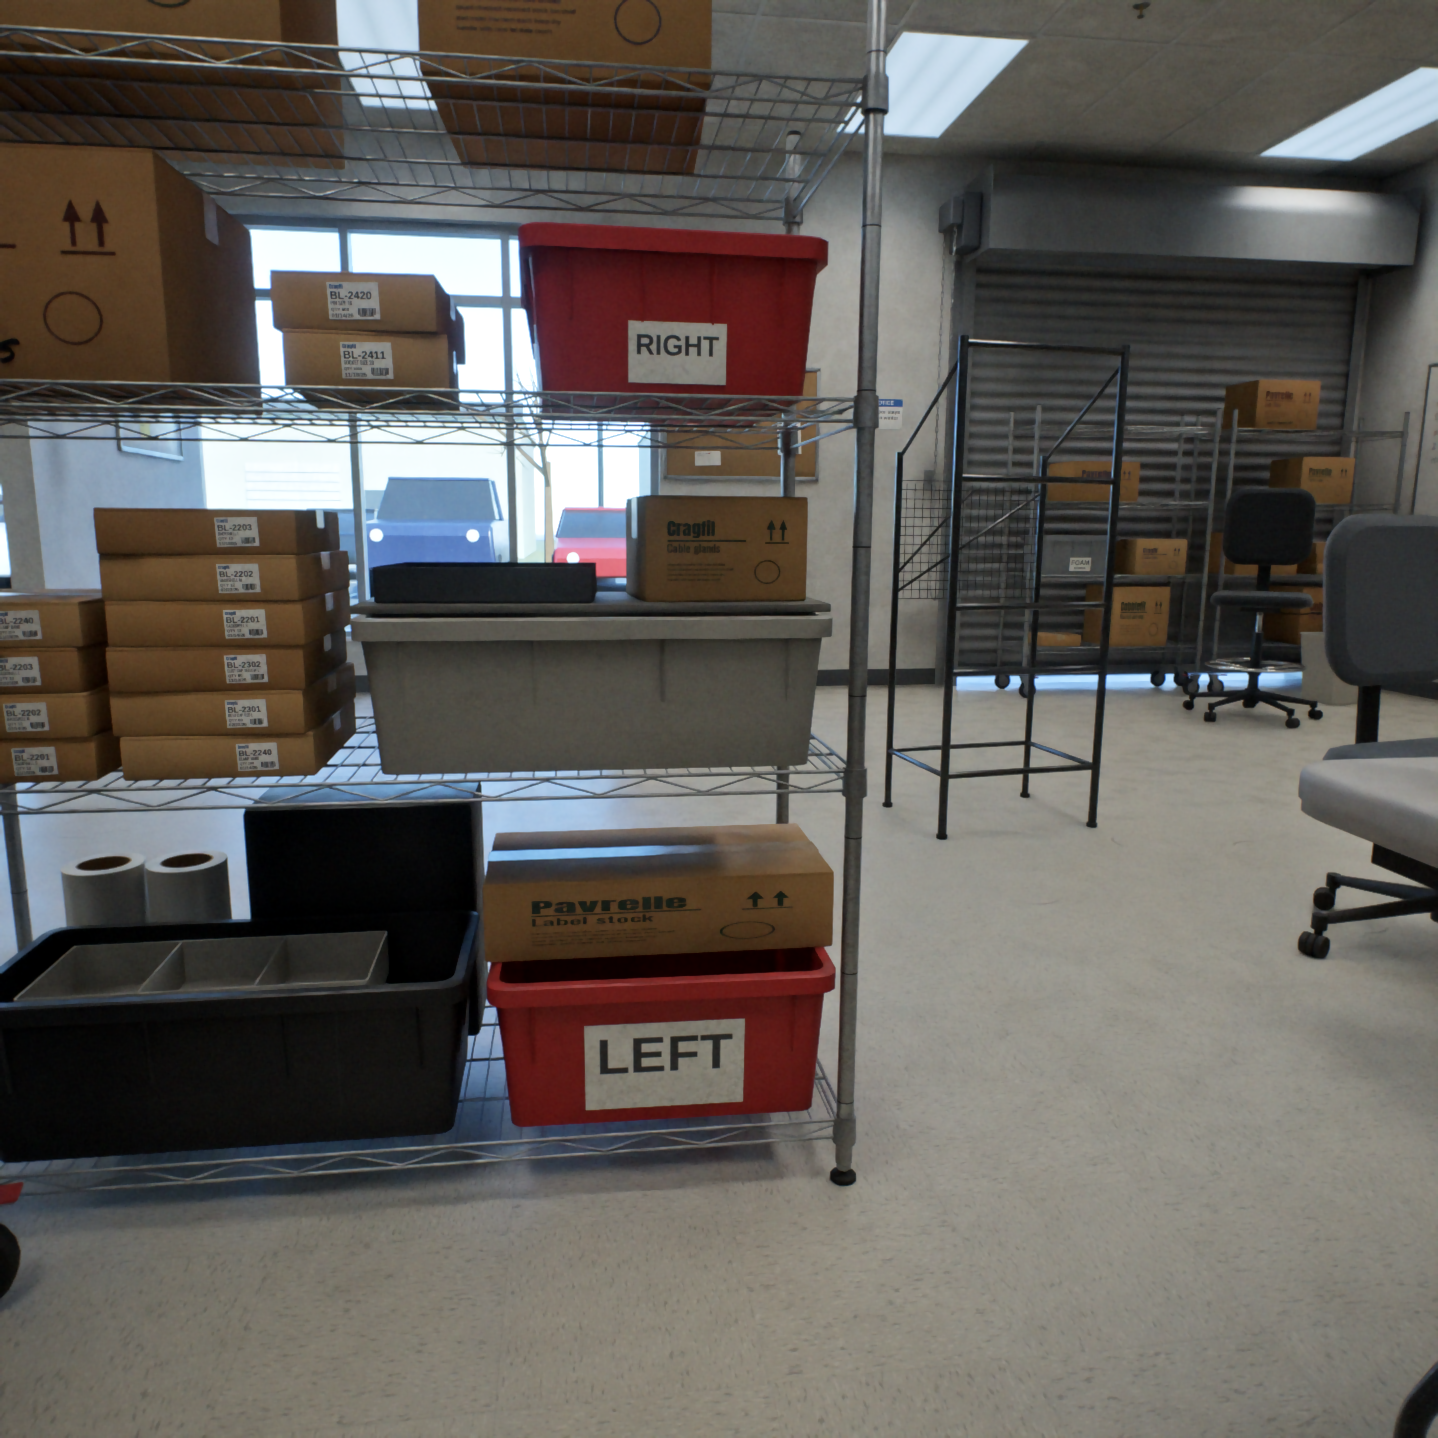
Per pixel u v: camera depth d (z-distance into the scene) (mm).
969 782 4057
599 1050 1514
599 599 1568
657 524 1496
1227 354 6447
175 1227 1462
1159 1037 2026
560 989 1473
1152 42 4634
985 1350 1251
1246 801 3795
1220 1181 1579
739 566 1532
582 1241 1438
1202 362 6450
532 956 1556
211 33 1260
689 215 1785
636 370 1370
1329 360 6545
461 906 1752
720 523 1516
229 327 1505
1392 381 6393
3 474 4001
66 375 1289
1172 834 3378
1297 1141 1683
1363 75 4966
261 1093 1462
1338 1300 1336
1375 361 6525
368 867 1720
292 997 1422
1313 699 6032
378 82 5085
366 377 1326
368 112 5476
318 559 1461
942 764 3271
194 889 1731
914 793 3883
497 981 1488
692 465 6182
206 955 1639
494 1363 1228
